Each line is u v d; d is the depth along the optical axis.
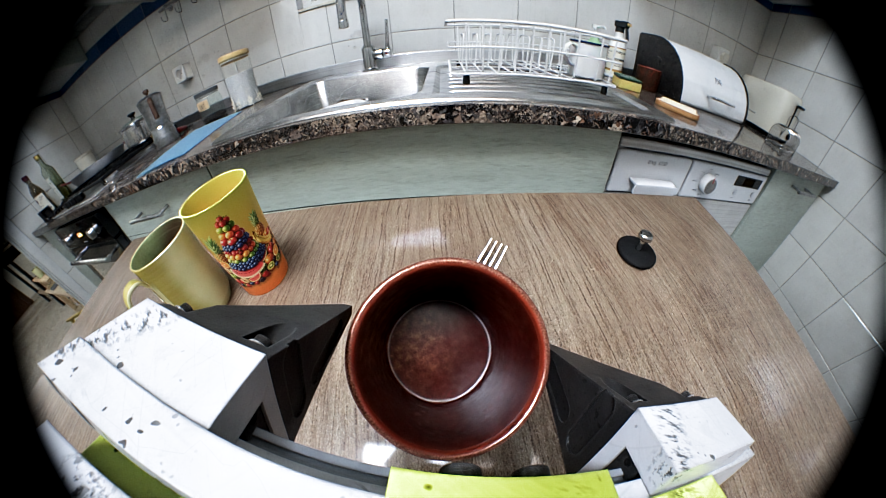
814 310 0.428
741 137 0.376
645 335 0.211
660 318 0.221
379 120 0.344
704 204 0.490
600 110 0.333
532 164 0.433
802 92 0.368
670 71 0.503
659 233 0.309
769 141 0.412
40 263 0.406
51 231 0.410
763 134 0.507
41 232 0.370
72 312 1.022
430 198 0.373
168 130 0.509
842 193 0.309
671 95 0.532
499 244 0.304
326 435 0.167
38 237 0.395
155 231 0.193
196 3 0.426
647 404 0.054
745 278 0.240
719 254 0.275
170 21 0.432
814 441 0.082
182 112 0.710
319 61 0.702
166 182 0.393
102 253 0.482
